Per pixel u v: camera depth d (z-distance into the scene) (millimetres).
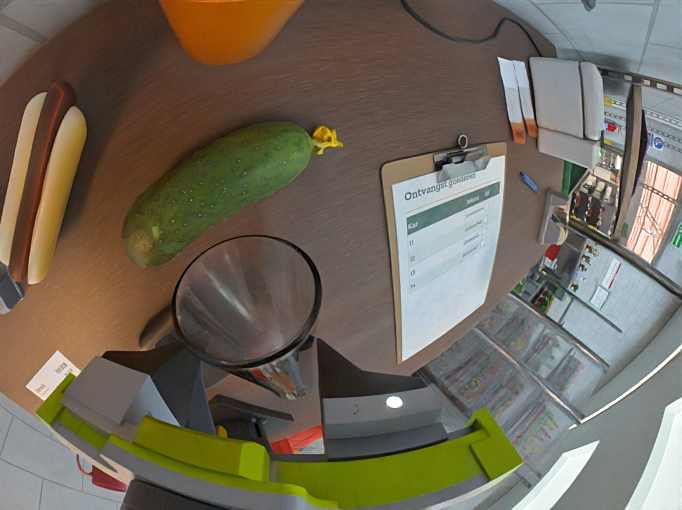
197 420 108
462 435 62
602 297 2317
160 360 73
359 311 272
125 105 84
